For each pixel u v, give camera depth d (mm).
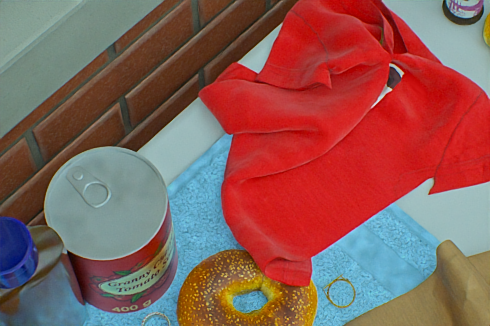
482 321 757
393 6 967
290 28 953
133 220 754
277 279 816
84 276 776
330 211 870
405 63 904
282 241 854
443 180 885
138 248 741
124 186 766
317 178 882
